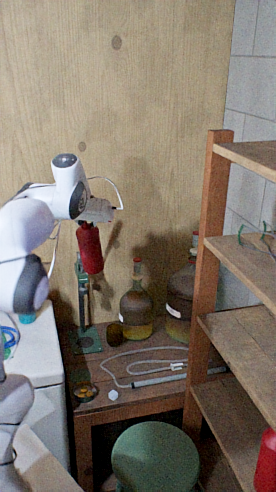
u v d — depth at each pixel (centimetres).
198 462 137.9
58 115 164.0
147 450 142.2
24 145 165.5
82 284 179.6
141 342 194.6
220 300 202.2
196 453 141.0
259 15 148.4
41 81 157.5
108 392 166.2
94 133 170.2
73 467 205.0
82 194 114.8
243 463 122.2
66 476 115.7
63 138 168.0
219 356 185.9
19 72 154.4
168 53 164.4
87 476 173.3
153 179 184.7
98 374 175.4
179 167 185.4
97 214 132.3
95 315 206.8
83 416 159.0
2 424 91.5
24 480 107.0
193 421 159.1
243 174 169.8
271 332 129.7
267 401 104.2
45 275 81.7
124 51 160.2
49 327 166.6
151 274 204.9
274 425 98.2
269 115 148.5
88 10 151.6
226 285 194.4
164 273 206.5
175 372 176.6
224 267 194.5
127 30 157.5
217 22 164.1
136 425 151.4
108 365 180.4
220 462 158.4
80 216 134.9
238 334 128.7
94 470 189.3
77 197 112.8
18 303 77.7
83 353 186.4
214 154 116.0
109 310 207.6
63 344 193.1
